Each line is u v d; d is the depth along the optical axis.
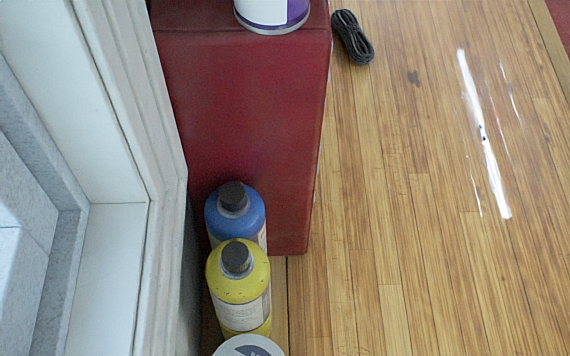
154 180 0.472
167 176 0.511
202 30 0.473
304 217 0.748
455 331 0.804
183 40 0.467
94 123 0.383
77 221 0.453
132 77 0.391
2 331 0.355
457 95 1.044
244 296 0.583
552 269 0.858
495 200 0.922
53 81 0.345
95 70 0.344
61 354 0.407
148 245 0.465
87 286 0.438
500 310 0.822
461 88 1.053
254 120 0.561
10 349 0.365
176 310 0.517
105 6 0.335
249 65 0.492
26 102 0.356
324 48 0.478
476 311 0.820
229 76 0.504
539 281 0.847
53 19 0.302
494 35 1.131
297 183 0.671
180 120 0.557
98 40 0.326
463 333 0.802
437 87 1.054
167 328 0.489
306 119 0.562
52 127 0.385
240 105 0.540
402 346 0.791
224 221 0.621
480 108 1.027
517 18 1.158
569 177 0.949
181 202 0.560
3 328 0.356
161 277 0.478
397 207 0.913
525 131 1.000
